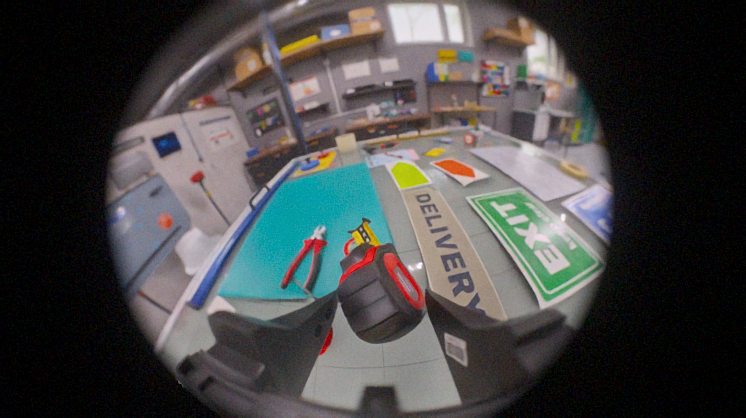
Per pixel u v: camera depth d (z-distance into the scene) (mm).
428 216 344
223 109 2111
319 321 75
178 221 1060
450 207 376
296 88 2305
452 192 425
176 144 1253
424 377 123
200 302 240
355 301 86
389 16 1654
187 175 1467
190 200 1495
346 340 188
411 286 113
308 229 417
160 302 779
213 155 1949
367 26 1507
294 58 1850
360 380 136
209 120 1821
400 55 1998
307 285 256
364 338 78
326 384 134
